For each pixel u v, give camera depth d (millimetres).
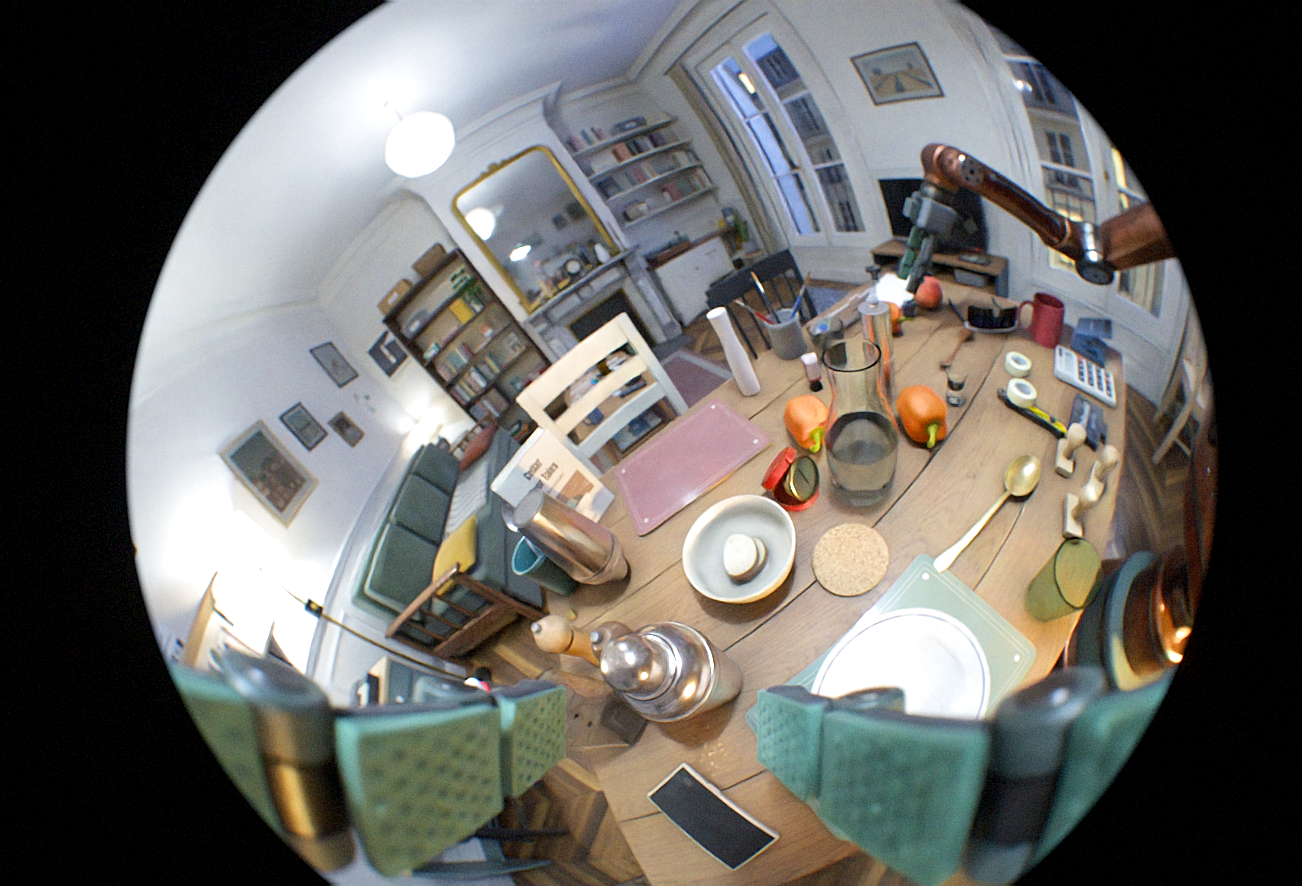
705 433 624
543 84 1065
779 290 2767
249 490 560
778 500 447
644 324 2986
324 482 1206
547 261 2303
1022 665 130
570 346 2749
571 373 871
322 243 923
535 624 313
